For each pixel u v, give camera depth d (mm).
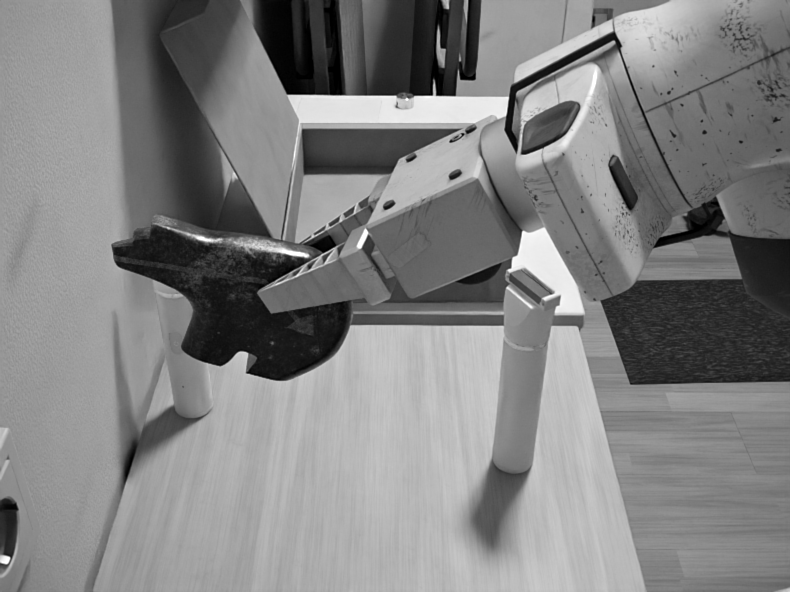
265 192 917
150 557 657
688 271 2550
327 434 760
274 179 959
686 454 1981
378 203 431
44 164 558
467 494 708
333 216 1075
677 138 362
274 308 465
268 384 809
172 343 726
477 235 404
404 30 2229
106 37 677
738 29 346
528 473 727
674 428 2045
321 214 1078
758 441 2015
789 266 435
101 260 670
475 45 1419
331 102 1338
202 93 832
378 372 824
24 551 507
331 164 1171
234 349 482
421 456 741
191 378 747
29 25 532
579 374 824
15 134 514
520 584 642
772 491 1897
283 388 805
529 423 696
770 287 448
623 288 352
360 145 1157
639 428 2045
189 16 783
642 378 2175
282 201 962
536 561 658
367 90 2317
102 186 671
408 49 2257
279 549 664
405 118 1299
